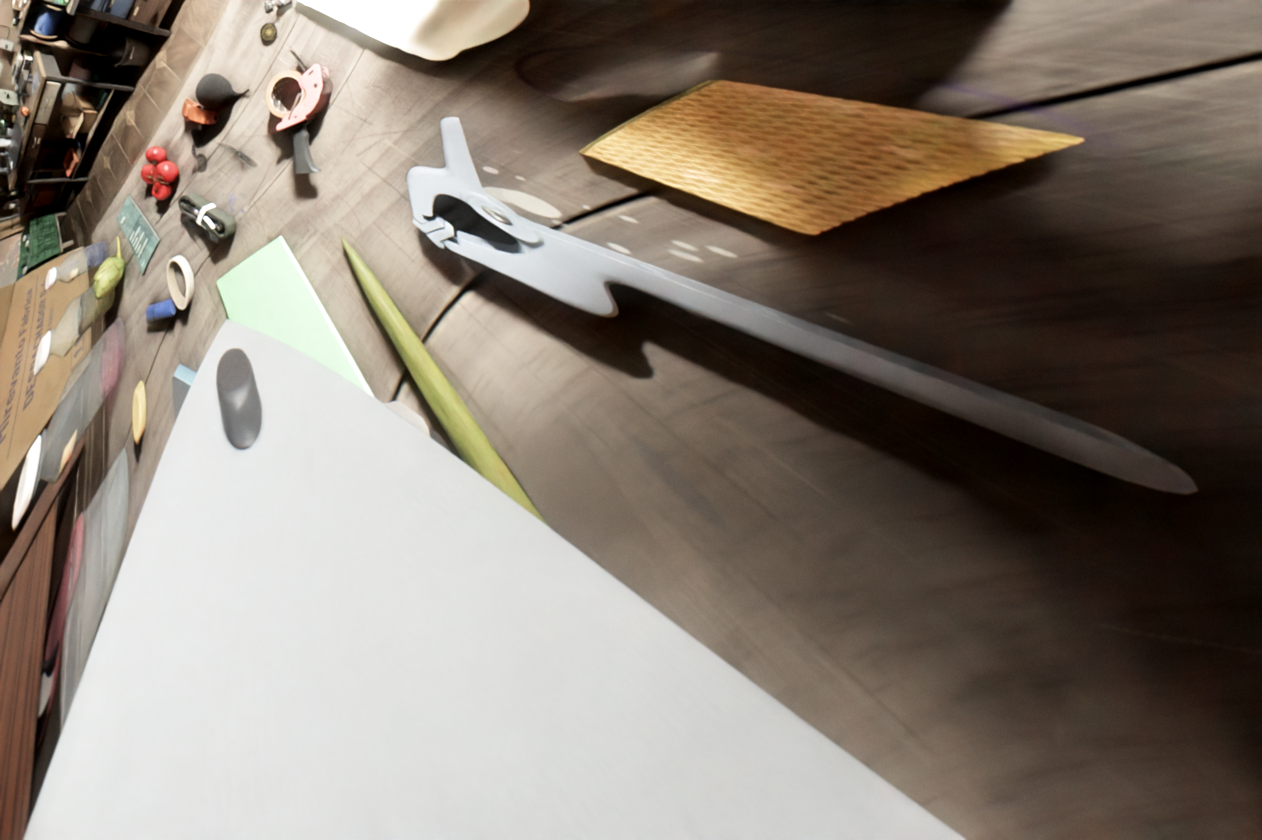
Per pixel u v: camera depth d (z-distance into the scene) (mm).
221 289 546
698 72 318
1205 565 274
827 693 306
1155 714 279
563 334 331
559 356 333
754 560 309
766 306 302
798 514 302
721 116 304
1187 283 276
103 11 1738
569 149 331
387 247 390
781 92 300
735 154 301
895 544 294
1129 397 277
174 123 823
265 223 520
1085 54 290
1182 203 279
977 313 286
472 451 341
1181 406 275
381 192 400
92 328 1941
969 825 296
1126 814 283
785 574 306
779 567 306
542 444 342
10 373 1745
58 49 2398
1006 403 277
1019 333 283
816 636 305
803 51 309
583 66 335
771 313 294
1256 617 272
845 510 297
